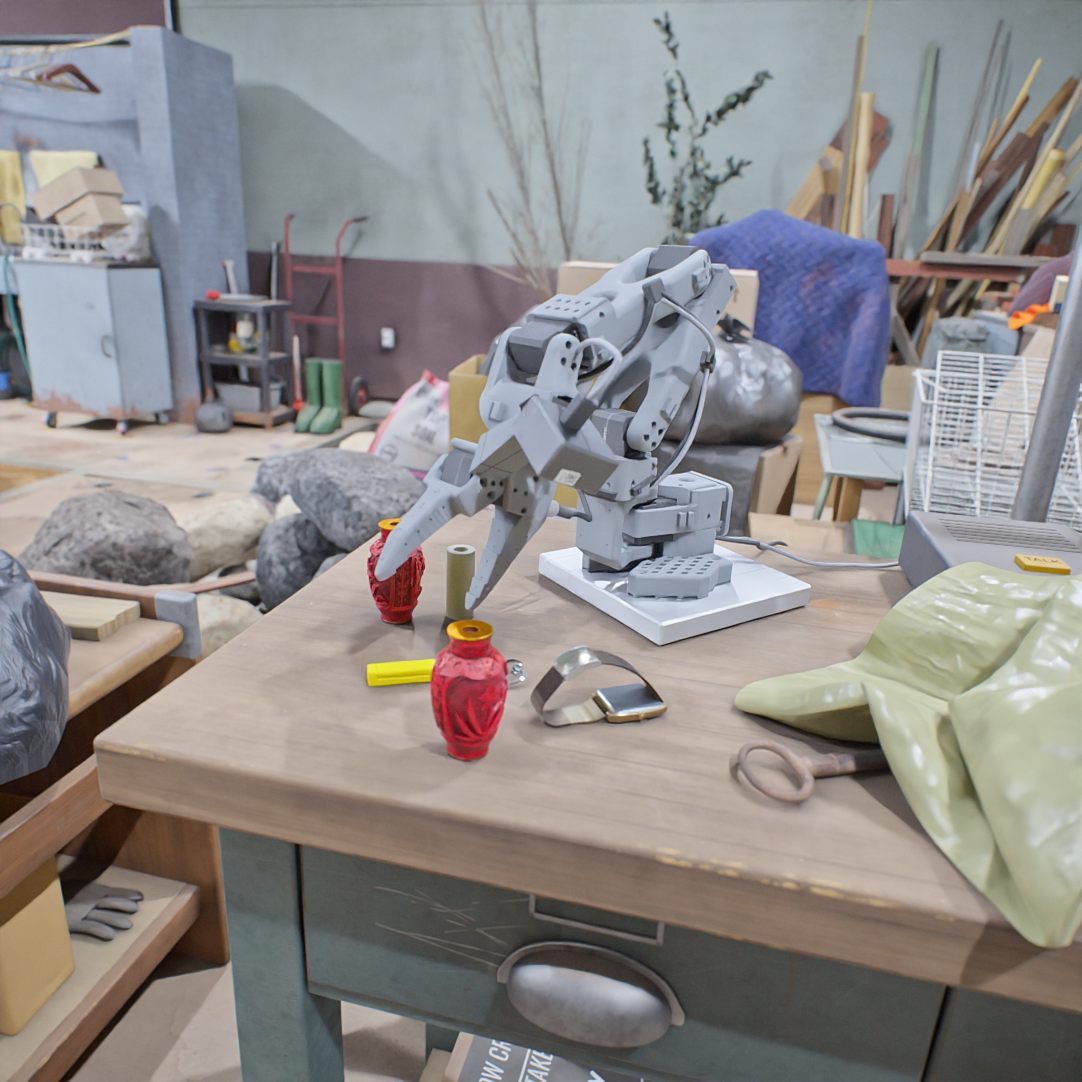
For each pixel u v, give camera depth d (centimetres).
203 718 46.0
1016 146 407.7
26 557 211.3
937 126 434.3
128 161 505.9
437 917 47.0
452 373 241.1
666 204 452.8
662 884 37.9
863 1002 42.0
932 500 147.8
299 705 47.7
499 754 44.1
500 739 45.4
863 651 55.6
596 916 44.3
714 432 223.4
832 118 444.4
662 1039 45.9
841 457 204.8
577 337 50.6
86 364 451.6
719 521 64.1
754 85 402.1
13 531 310.8
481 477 47.8
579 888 39.1
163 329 478.8
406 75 488.9
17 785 131.6
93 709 122.6
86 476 391.4
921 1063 42.3
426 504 48.5
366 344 544.4
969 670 50.6
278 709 47.2
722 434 222.3
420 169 503.5
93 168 433.3
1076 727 35.6
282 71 505.1
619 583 62.5
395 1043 121.9
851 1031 42.7
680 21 447.4
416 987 49.1
